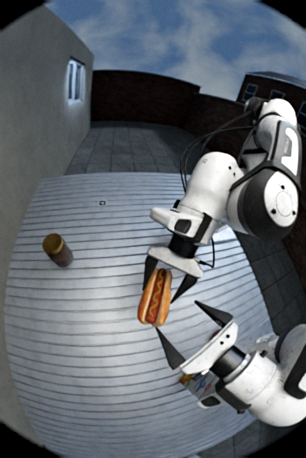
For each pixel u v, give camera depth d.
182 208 0.246
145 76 3.447
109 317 0.439
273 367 0.076
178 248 0.254
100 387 0.252
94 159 2.514
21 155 0.814
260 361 0.093
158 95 4.232
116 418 0.158
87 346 0.350
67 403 0.154
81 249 0.584
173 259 0.269
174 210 0.237
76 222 0.663
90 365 0.304
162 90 4.055
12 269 0.435
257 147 0.392
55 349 0.302
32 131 0.880
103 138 3.316
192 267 0.262
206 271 0.642
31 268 0.464
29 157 0.956
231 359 0.119
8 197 0.726
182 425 0.145
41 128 1.034
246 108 0.285
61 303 0.423
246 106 0.282
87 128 3.299
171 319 0.473
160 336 0.193
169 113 4.991
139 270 0.580
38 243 0.545
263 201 0.134
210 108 3.626
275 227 0.132
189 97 4.388
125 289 0.519
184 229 0.218
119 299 0.490
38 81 0.581
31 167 1.030
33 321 0.337
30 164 1.001
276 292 1.402
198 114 4.371
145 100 4.355
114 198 0.813
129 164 2.561
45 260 0.514
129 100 4.240
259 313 0.511
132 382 0.290
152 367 0.341
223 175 0.217
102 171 2.283
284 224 0.127
